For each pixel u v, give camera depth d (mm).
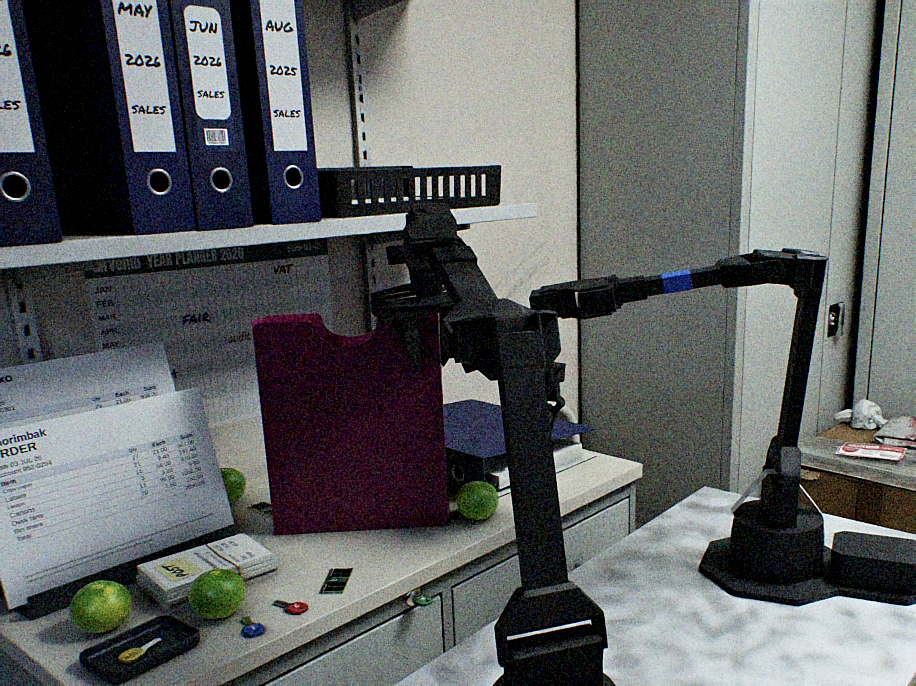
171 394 1237
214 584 1031
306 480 1263
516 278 1984
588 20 1971
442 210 1099
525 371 829
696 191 1890
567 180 2065
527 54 1897
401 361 1230
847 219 2260
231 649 988
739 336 1915
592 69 1992
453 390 1888
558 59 1975
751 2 1730
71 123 1064
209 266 1419
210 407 1459
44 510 1106
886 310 2284
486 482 1329
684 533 1398
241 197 1117
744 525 1227
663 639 1097
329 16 1515
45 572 1100
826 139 2091
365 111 1585
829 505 1992
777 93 1872
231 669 970
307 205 1192
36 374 1178
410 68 1664
